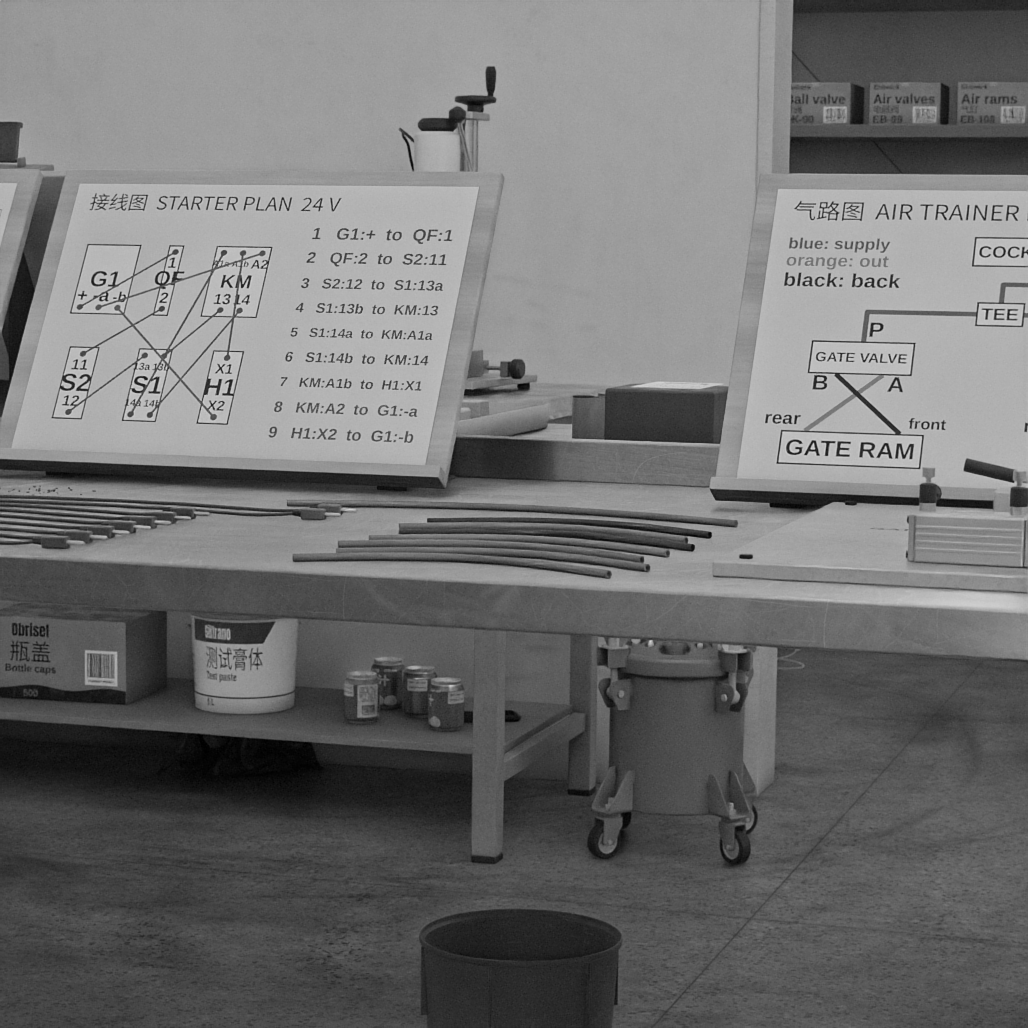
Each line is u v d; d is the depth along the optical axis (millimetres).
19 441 2554
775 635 1774
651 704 4650
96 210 2647
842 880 4547
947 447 2303
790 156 9289
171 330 2563
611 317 5218
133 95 5478
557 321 5252
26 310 2819
